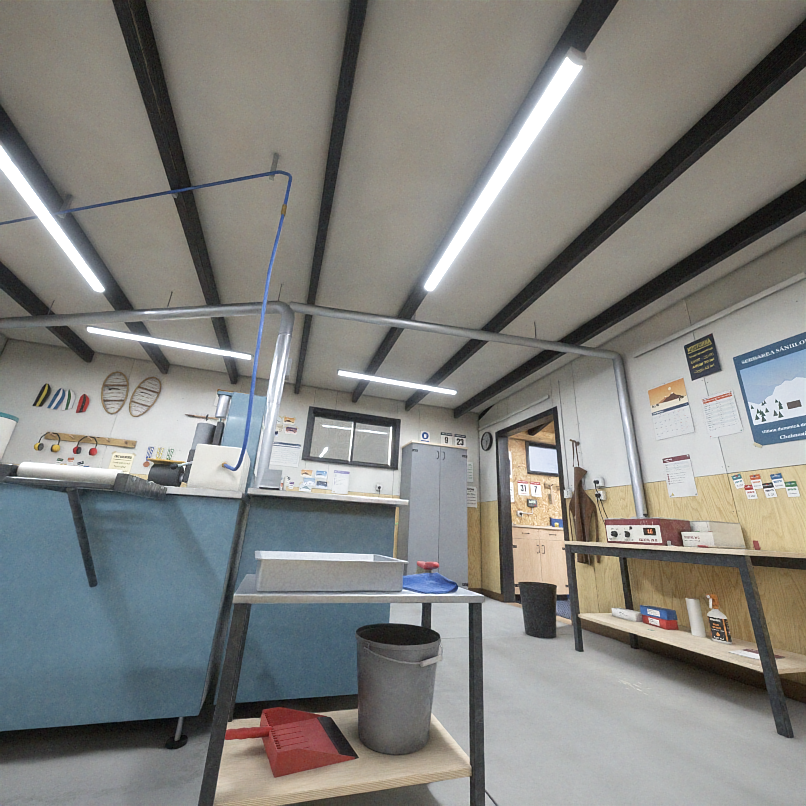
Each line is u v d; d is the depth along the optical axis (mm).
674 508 2751
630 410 3210
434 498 4733
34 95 1746
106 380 4369
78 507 1101
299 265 2786
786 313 2285
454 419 5714
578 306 3096
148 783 1099
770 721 1716
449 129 1798
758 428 2330
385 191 2143
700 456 2634
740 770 1321
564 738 1473
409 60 1544
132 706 1250
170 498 1466
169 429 4432
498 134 1809
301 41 1502
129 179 2153
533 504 5656
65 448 4055
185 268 2885
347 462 4942
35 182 2075
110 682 1251
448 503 4772
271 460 4685
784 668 1700
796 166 1885
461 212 2201
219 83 1660
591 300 3011
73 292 3272
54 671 1217
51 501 1347
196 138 1903
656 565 2815
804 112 1653
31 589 1259
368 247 2573
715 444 2553
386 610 1664
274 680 1458
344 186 2126
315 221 2379
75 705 1208
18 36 1533
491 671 2168
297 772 895
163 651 1318
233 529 1502
